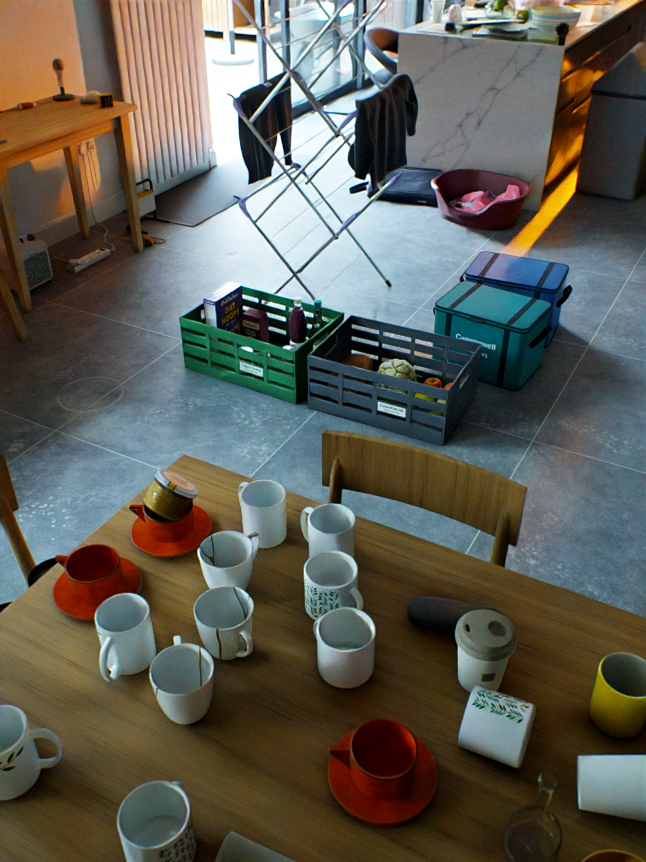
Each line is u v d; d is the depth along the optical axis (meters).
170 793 1.048
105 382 3.409
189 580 1.445
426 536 2.639
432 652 1.314
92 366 3.515
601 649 1.318
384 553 1.499
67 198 4.619
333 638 1.308
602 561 2.545
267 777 1.138
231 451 3.015
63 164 4.525
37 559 2.559
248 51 9.009
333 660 1.224
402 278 4.228
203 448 3.031
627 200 5.155
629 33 5.956
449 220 4.869
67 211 4.646
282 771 1.145
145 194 4.714
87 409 3.245
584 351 3.608
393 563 1.478
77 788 1.126
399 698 1.243
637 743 1.180
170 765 1.153
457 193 5.029
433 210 5.023
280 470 2.922
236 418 3.190
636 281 4.190
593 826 1.080
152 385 3.389
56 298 4.050
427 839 1.066
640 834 1.071
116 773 1.144
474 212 4.690
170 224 4.847
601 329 3.773
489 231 4.744
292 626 1.359
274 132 3.737
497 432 3.109
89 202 4.777
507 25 4.801
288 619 1.371
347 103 7.145
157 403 3.279
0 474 1.669
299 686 1.262
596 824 1.082
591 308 3.945
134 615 1.313
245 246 4.575
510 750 1.104
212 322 3.444
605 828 1.078
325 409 3.205
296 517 1.581
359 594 1.328
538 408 3.241
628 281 4.190
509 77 4.679
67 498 2.799
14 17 3.996
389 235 4.699
